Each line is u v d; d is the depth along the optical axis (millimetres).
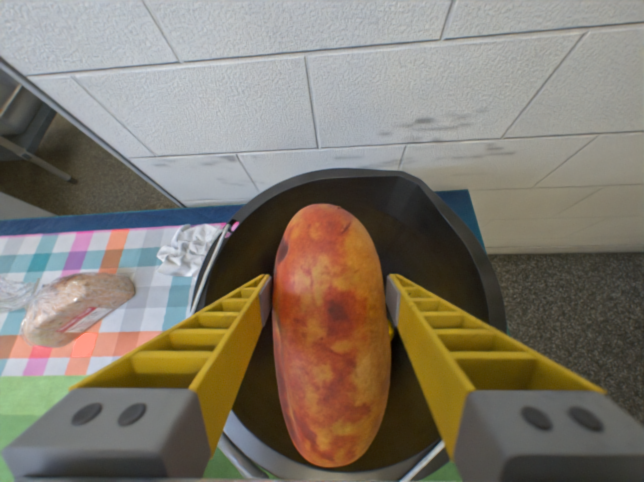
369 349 97
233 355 73
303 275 96
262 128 504
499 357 61
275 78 404
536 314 1124
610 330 1075
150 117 481
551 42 350
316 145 547
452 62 377
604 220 880
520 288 1171
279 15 324
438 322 81
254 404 252
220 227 603
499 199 754
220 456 432
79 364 511
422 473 196
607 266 1174
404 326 93
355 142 537
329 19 328
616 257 1185
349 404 95
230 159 595
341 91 425
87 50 368
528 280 1181
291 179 313
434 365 67
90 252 609
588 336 1074
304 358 95
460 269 278
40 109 1516
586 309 1114
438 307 91
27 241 637
